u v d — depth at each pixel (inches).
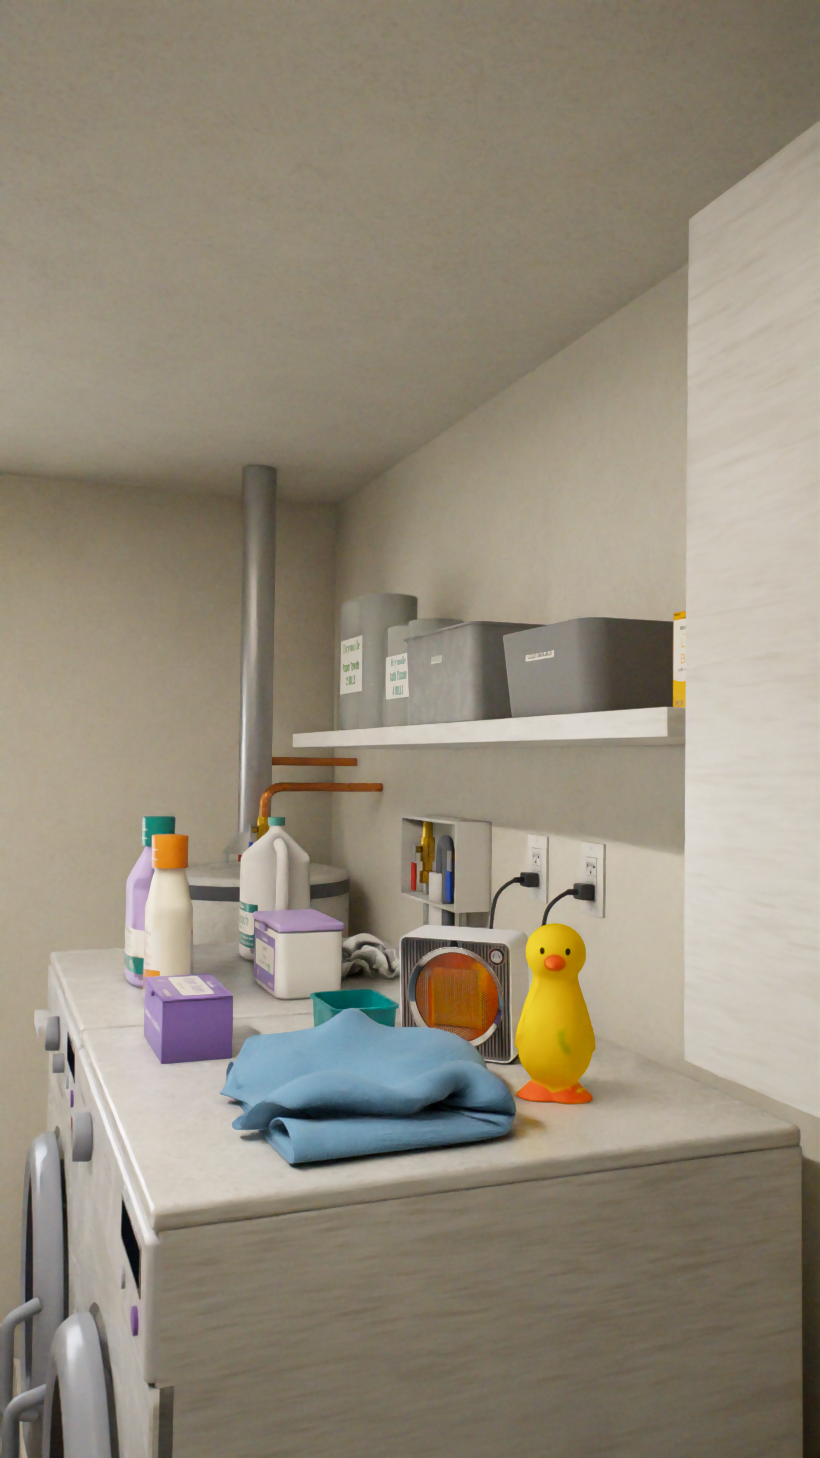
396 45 44.71
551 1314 43.54
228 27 43.77
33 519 113.58
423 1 42.13
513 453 83.79
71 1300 65.53
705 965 38.84
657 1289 45.24
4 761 112.02
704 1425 45.86
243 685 107.76
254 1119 45.06
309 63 45.93
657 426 66.01
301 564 123.43
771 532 36.14
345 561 121.63
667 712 44.88
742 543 37.49
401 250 62.46
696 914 39.38
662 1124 47.93
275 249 62.54
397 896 104.40
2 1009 111.38
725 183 54.94
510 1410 42.82
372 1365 40.92
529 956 51.70
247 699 107.42
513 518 83.53
